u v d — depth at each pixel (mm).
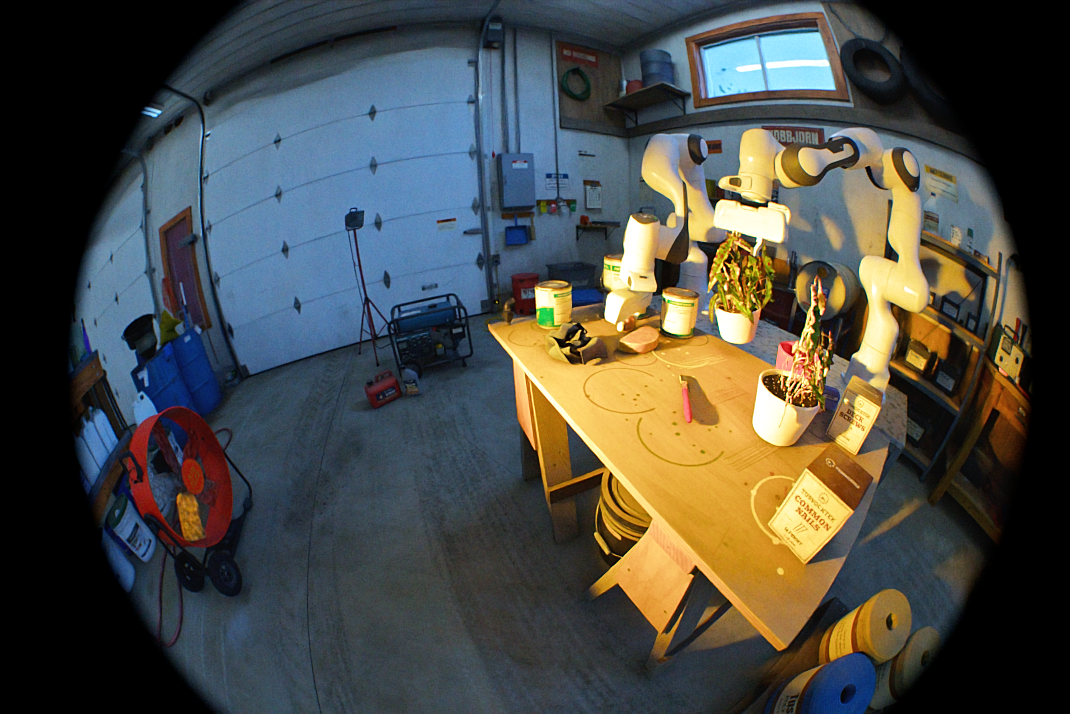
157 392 897
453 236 2838
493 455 1460
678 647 442
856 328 1460
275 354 2407
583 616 758
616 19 1671
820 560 220
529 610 784
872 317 481
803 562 227
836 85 718
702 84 1844
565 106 2616
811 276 1300
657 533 349
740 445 431
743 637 569
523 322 953
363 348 2736
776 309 1823
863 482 196
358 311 2720
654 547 376
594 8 1492
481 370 2227
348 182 2103
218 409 1730
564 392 599
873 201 996
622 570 488
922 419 802
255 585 606
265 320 2217
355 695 390
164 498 376
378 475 1310
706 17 1198
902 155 201
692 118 2131
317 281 2378
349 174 2068
